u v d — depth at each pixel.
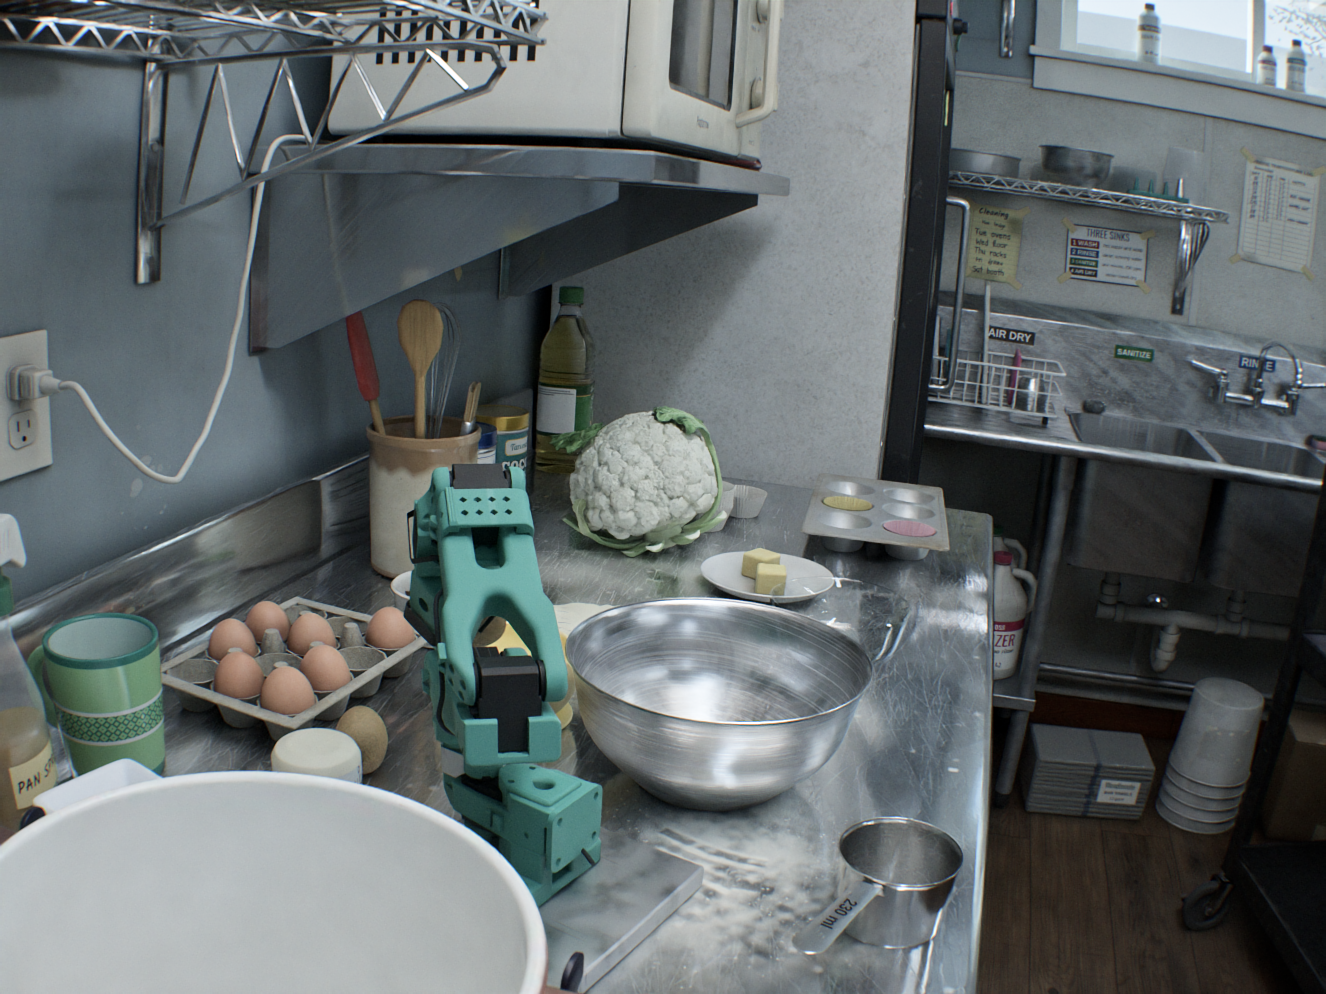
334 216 1.060
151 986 0.350
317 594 1.138
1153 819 2.421
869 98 1.594
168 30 0.879
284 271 1.091
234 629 0.894
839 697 0.842
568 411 1.646
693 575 1.278
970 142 2.646
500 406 1.497
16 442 0.796
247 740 0.826
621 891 0.655
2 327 0.769
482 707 0.552
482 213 1.014
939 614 1.199
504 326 1.745
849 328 1.690
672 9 0.965
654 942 0.633
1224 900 1.934
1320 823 2.246
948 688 1.011
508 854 0.639
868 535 1.350
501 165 0.967
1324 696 2.672
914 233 1.625
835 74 1.599
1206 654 2.759
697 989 0.591
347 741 0.724
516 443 1.450
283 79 1.076
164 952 0.353
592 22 0.946
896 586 1.281
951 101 2.041
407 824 0.354
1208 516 2.305
